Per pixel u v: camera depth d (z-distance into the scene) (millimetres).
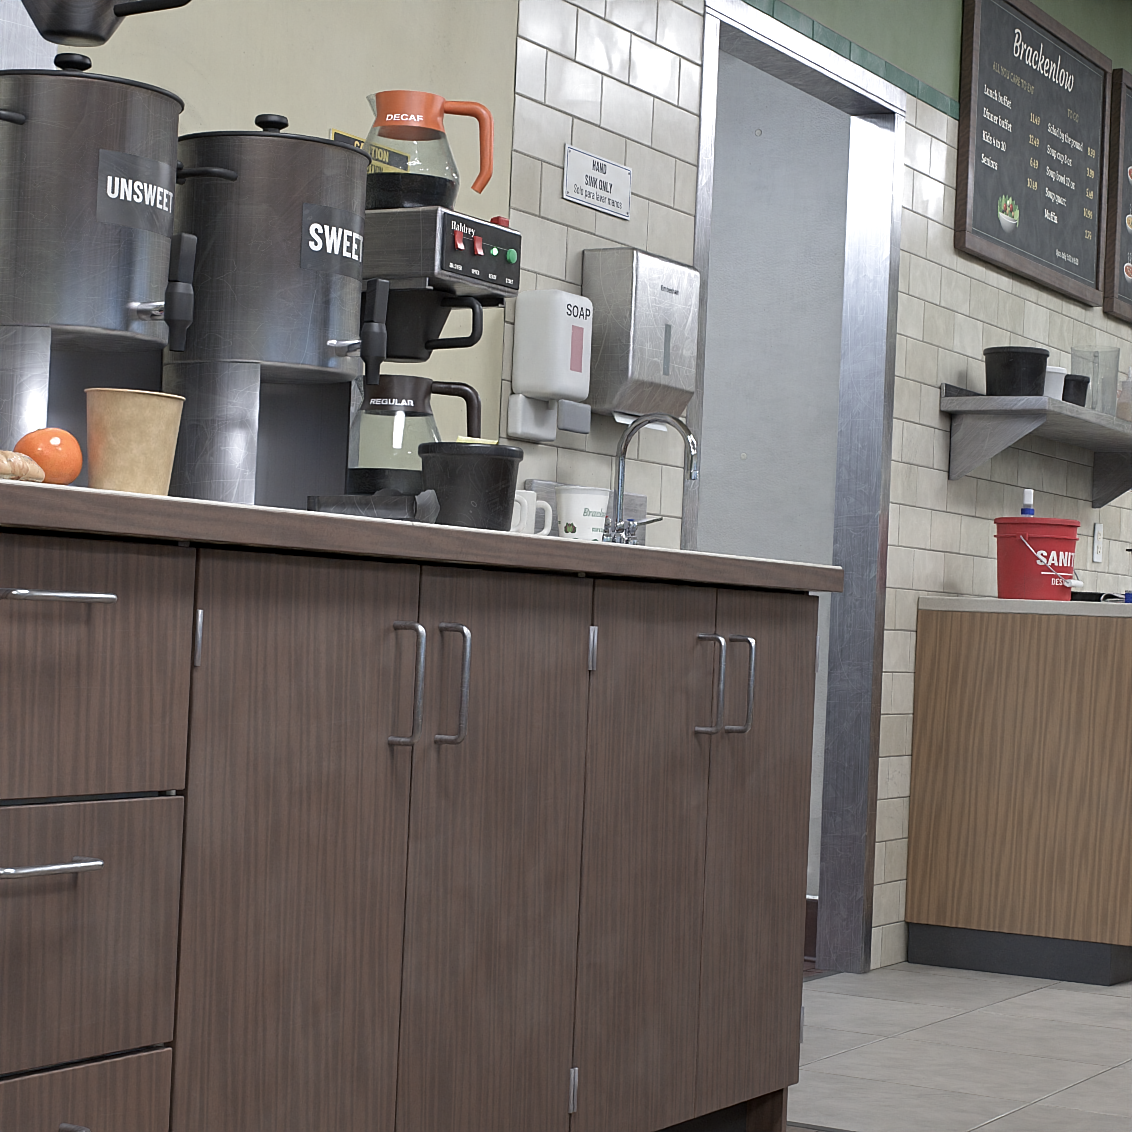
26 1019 2217
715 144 6086
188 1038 2420
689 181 4838
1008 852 5789
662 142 4736
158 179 2698
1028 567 5864
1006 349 6008
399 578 2720
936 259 5980
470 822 2862
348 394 3074
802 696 3660
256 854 2507
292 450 3141
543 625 2995
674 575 3218
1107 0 7076
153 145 2689
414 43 3989
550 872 3026
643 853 3236
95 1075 2301
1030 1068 4520
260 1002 2520
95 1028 2299
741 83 6056
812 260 5937
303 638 2567
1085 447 6941
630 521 4496
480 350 4189
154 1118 2377
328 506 2636
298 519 2497
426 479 2941
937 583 6045
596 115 4509
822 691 5877
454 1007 2843
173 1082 2405
